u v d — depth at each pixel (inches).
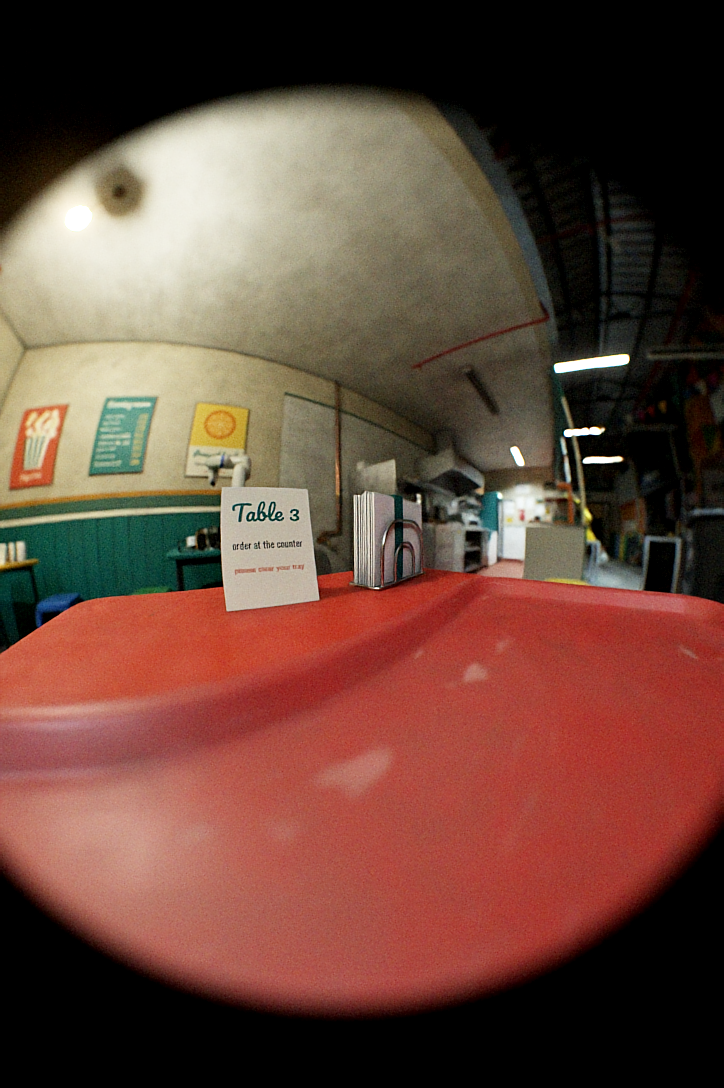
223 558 7.73
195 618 6.45
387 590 10.77
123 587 44.43
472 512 199.34
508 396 75.80
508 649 3.94
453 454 107.91
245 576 8.04
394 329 50.61
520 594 7.48
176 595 8.87
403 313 42.20
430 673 3.68
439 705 2.74
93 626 4.01
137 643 4.01
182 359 45.10
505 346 44.32
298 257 21.12
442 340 51.95
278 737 2.19
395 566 11.80
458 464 112.26
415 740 2.12
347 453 95.51
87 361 21.13
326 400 86.07
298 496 9.70
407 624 4.82
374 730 2.40
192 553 34.49
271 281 28.05
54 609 20.42
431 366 69.36
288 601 8.68
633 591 3.44
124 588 44.65
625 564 122.20
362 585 11.33
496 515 194.15
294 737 2.23
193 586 59.88
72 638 2.93
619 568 108.98
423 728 2.32
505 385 68.05
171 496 53.74
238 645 5.04
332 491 91.92
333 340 58.09
